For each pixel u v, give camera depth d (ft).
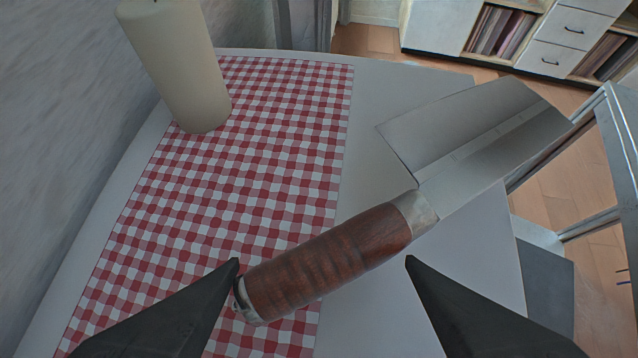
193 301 0.334
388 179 0.746
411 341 0.521
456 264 0.608
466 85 0.975
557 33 3.953
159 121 0.895
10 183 0.520
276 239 0.654
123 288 0.584
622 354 2.287
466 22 4.294
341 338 0.532
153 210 0.701
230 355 0.512
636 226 0.931
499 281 0.578
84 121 0.708
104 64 0.740
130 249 0.639
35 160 0.575
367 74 1.002
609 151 1.226
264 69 1.025
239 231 0.666
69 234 0.699
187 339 0.268
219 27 1.420
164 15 0.505
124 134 0.887
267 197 0.720
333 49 5.467
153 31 0.520
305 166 0.771
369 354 0.512
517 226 2.747
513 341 0.232
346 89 0.948
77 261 0.621
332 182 0.741
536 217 3.299
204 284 0.379
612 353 2.306
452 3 4.074
